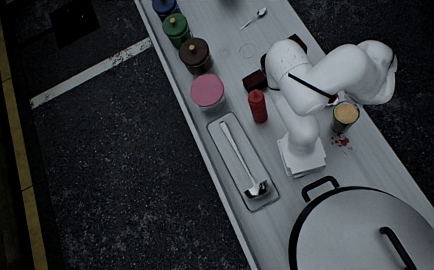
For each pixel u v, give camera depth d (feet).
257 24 3.957
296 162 3.058
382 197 2.096
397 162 3.100
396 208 2.047
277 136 3.437
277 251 3.067
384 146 3.173
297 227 2.269
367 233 1.981
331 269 1.971
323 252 2.022
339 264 1.960
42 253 6.444
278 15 3.936
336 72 1.742
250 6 4.068
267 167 3.351
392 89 2.282
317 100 1.842
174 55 4.069
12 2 9.172
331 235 2.039
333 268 1.966
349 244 1.982
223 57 3.906
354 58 1.711
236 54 3.880
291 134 2.571
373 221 2.006
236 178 3.372
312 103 1.848
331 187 3.153
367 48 2.033
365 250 1.948
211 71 3.877
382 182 3.070
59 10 8.847
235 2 4.139
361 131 3.268
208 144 3.575
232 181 3.381
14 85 8.116
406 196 2.987
